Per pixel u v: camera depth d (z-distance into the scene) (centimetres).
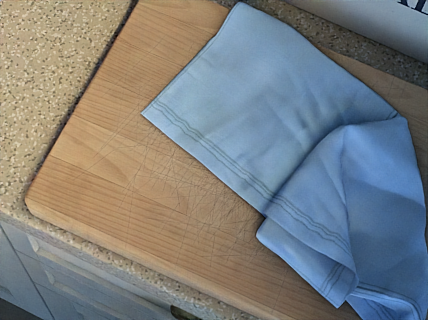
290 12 82.5
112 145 73.9
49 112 77.4
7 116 77.1
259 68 75.8
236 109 75.2
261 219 71.8
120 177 72.8
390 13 76.6
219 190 72.7
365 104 75.3
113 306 112.9
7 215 74.0
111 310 114.5
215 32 78.7
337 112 75.1
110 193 72.2
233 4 82.6
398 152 72.4
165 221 71.4
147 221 71.4
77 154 73.5
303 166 71.7
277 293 69.4
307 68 75.5
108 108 75.3
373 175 72.2
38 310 140.0
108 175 72.8
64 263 102.0
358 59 80.8
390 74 77.8
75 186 72.3
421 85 79.9
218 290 69.3
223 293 69.3
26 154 75.7
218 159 73.5
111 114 75.1
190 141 74.1
